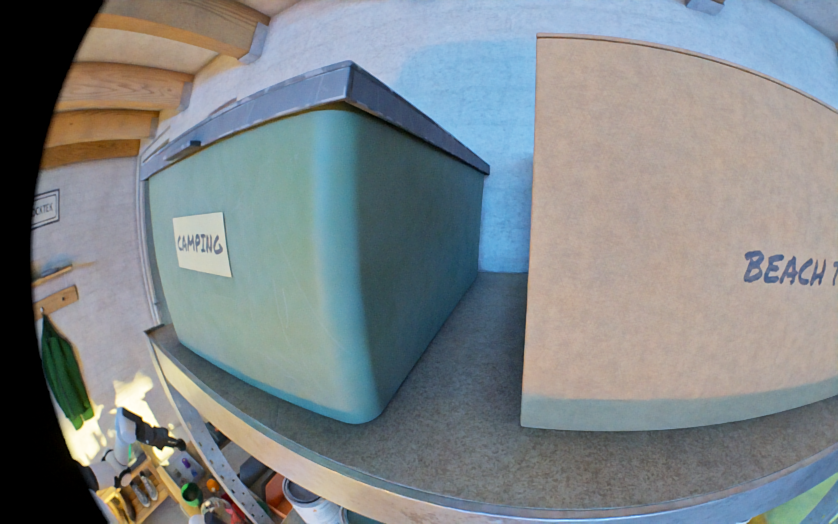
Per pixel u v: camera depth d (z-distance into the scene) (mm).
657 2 398
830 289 111
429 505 100
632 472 118
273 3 412
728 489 90
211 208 113
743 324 126
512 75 471
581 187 127
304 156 102
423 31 465
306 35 481
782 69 378
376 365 149
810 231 109
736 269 122
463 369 220
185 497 310
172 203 116
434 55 475
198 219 115
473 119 496
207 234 116
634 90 113
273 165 104
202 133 95
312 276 115
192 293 132
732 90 104
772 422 126
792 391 127
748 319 125
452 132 505
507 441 146
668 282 129
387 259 159
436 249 252
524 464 129
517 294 410
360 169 120
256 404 133
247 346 134
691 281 127
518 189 514
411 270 198
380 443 133
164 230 123
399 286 179
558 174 127
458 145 264
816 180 102
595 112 119
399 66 486
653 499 98
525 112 484
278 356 132
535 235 134
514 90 477
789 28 338
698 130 112
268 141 101
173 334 167
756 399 133
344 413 137
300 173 104
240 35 394
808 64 352
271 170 104
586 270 134
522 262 540
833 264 107
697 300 128
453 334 280
